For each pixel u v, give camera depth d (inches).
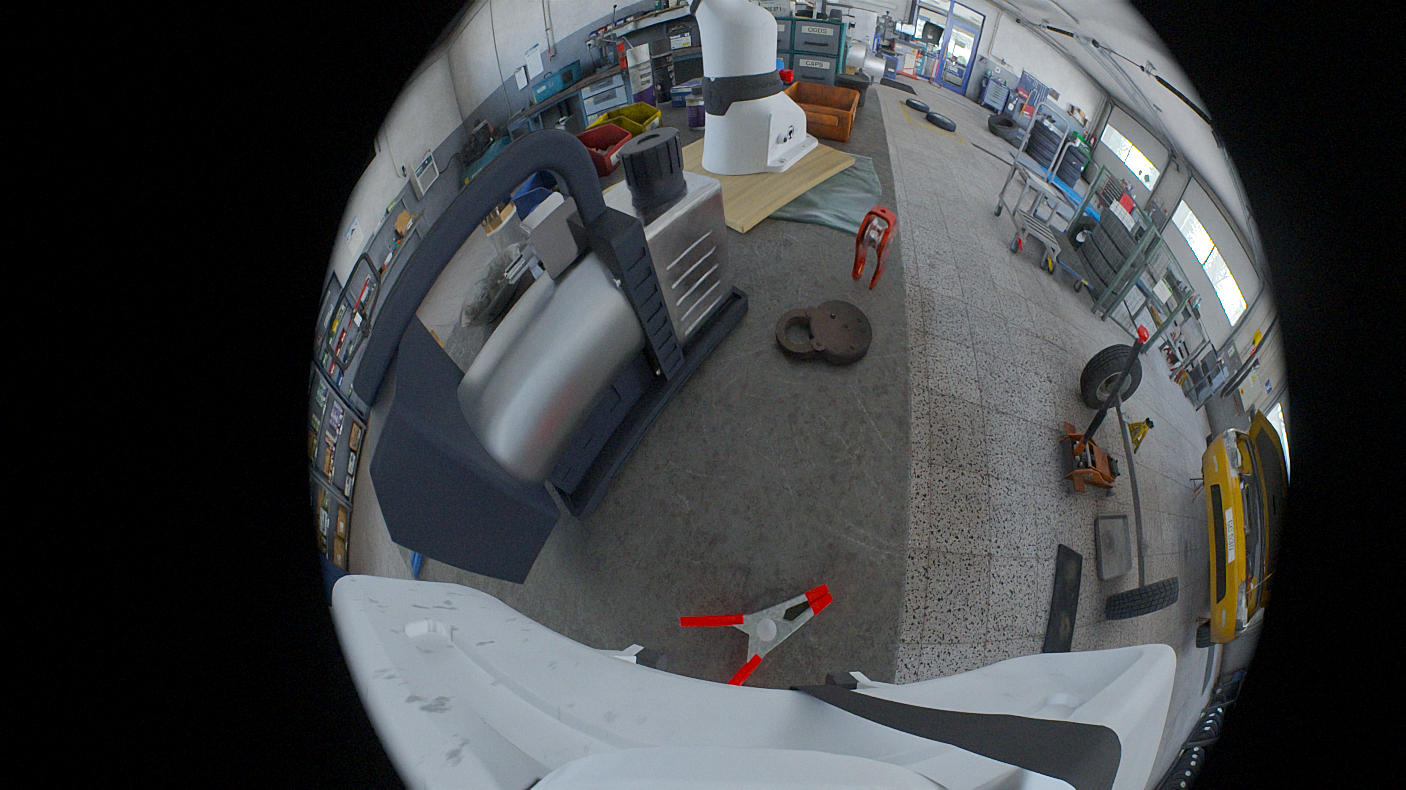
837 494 9.55
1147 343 65.57
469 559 4.02
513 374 5.16
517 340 5.21
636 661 3.48
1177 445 56.28
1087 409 54.31
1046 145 129.72
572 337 6.12
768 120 13.20
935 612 38.07
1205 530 42.31
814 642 7.91
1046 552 41.48
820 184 16.36
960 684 2.56
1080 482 43.14
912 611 38.11
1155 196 96.15
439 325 53.27
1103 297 64.57
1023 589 39.18
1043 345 59.81
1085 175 201.05
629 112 19.30
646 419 9.36
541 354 5.60
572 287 5.97
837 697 2.22
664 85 23.06
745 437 10.03
